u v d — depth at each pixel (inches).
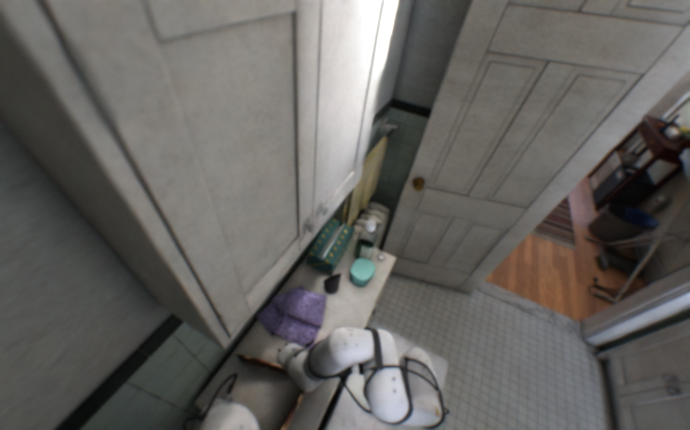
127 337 19.84
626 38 34.56
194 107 9.73
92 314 16.62
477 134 47.62
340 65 18.15
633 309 62.60
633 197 107.32
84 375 17.89
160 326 22.40
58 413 17.32
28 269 12.76
